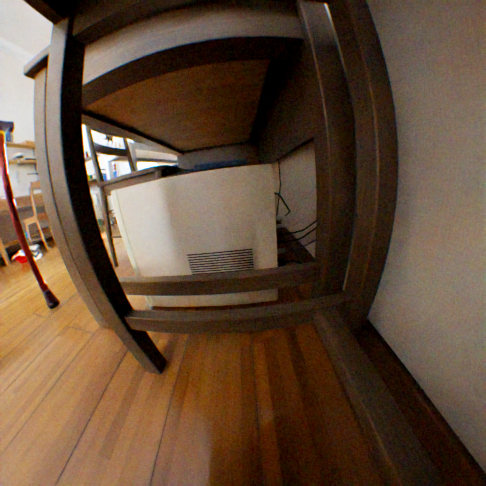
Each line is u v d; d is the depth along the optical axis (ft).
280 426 0.471
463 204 0.263
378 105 0.351
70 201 0.419
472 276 0.234
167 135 2.250
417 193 0.448
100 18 0.205
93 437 0.291
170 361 0.873
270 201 1.131
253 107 1.710
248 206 1.138
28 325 0.842
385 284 0.666
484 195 0.191
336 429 0.394
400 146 0.478
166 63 0.716
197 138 2.747
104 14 0.200
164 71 0.794
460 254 0.282
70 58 0.252
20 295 1.289
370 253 0.520
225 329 0.641
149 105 1.232
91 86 0.600
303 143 1.135
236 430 0.469
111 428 0.370
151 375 0.750
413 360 0.401
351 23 0.250
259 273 1.009
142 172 1.865
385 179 0.432
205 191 1.095
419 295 0.448
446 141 0.273
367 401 0.238
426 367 0.326
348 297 0.637
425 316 0.400
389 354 0.524
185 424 0.485
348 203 0.814
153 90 1.007
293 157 1.915
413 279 0.489
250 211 1.150
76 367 0.651
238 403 0.613
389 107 0.350
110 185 1.979
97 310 1.037
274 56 0.781
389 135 0.383
